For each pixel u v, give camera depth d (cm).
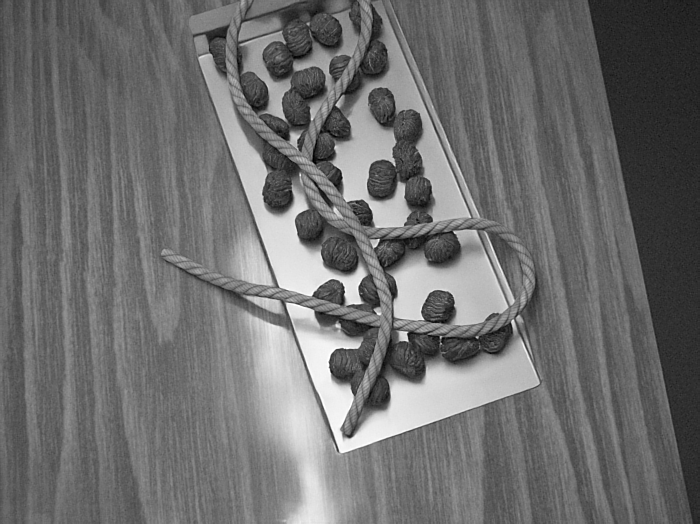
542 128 137.7
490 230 130.6
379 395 126.4
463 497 125.1
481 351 129.7
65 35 142.3
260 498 125.4
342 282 132.3
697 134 108.6
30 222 135.2
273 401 128.5
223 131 135.8
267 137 133.6
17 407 128.8
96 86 140.2
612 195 135.1
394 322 127.2
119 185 136.3
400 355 127.1
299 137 135.6
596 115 138.1
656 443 126.5
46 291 132.7
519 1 142.7
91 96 139.8
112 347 130.6
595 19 139.8
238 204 135.4
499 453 126.5
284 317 131.3
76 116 139.0
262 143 137.5
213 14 138.0
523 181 135.7
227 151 137.4
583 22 141.7
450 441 126.9
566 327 130.5
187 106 139.2
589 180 135.7
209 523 124.7
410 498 125.2
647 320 130.6
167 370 129.7
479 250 133.2
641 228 130.5
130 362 130.1
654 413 127.5
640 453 126.2
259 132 134.2
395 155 134.3
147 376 129.6
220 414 128.2
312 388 128.9
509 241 130.5
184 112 139.0
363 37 137.9
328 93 139.3
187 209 135.3
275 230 134.3
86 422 128.2
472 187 135.6
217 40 138.4
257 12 138.7
